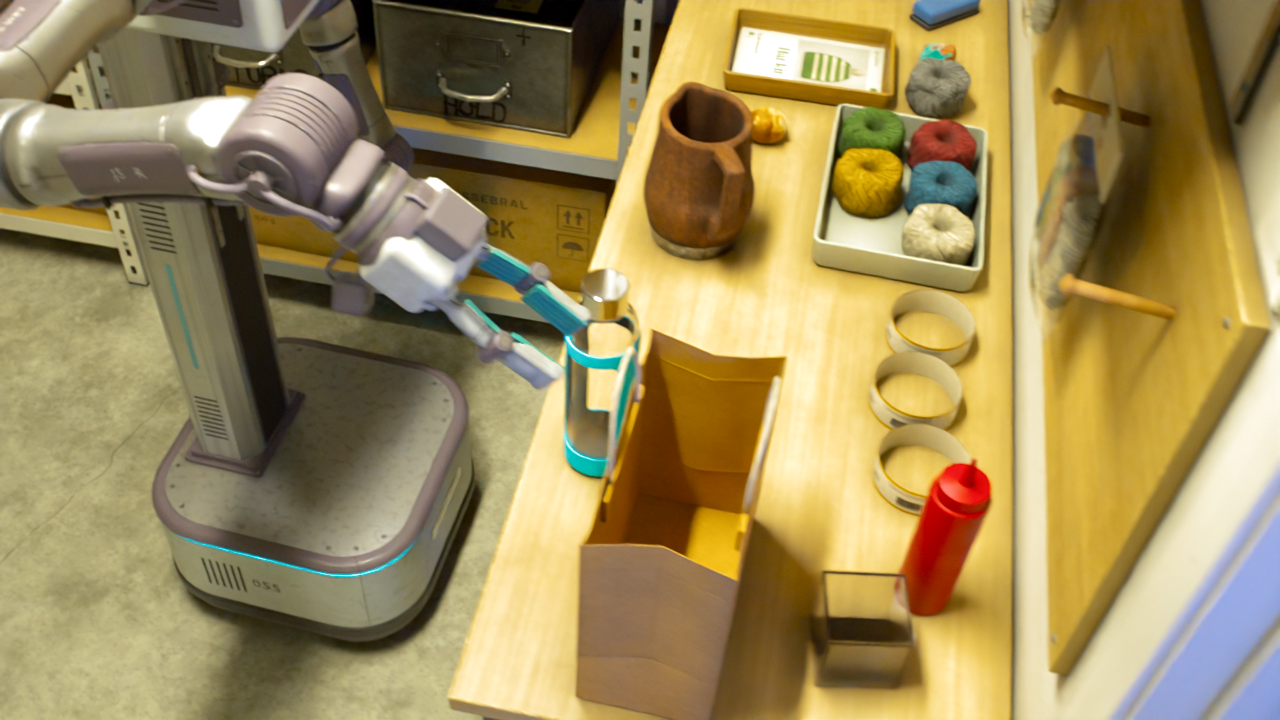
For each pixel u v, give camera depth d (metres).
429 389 2.160
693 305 1.508
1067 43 1.400
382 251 0.821
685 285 1.530
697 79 1.821
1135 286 0.968
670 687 1.115
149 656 2.072
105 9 1.055
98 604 2.131
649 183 1.520
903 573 1.218
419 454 2.064
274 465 2.031
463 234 0.822
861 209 1.612
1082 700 0.921
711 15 1.939
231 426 1.947
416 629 2.142
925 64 1.783
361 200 0.814
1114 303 0.857
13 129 0.851
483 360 0.869
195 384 1.891
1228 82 0.880
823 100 1.790
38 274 2.657
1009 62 1.930
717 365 1.136
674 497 1.304
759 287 1.536
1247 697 0.787
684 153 1.450
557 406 1.390
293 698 2.040
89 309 2.597
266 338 1.949
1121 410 0.948
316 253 2.538
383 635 2.082
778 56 1.860
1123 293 0.856
